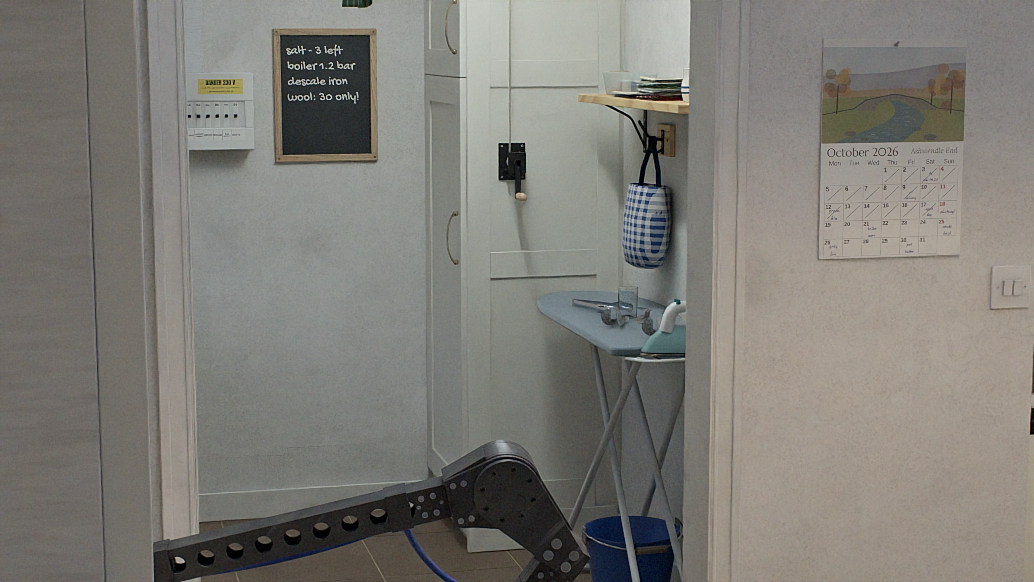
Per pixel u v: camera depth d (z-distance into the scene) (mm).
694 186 3336
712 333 3275
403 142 6079
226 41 5883
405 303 6163
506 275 5610
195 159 5914
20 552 699
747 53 3206
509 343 5652
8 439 692
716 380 3287
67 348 692
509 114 5494
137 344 700
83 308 692
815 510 3394
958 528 3476
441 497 1587
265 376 6079
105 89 683
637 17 5463
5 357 687
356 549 5755
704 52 3256
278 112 5943
